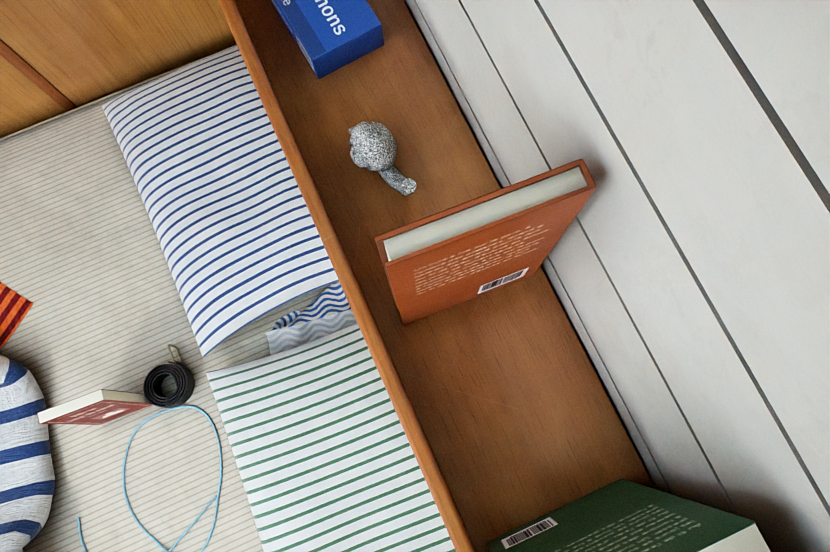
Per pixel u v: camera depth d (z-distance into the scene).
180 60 1.314
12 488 1.056
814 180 0.171
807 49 0.153
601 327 0.393
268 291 1.082
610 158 0.281
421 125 0.486
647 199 0.264
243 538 1.072
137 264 1.194
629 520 0.322
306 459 0.982
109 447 1.116
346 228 0.468
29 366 1.157
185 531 1.074
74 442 1.121
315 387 1.013
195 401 1.132
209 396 1.134
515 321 0.449
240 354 1.149
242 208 1.092
